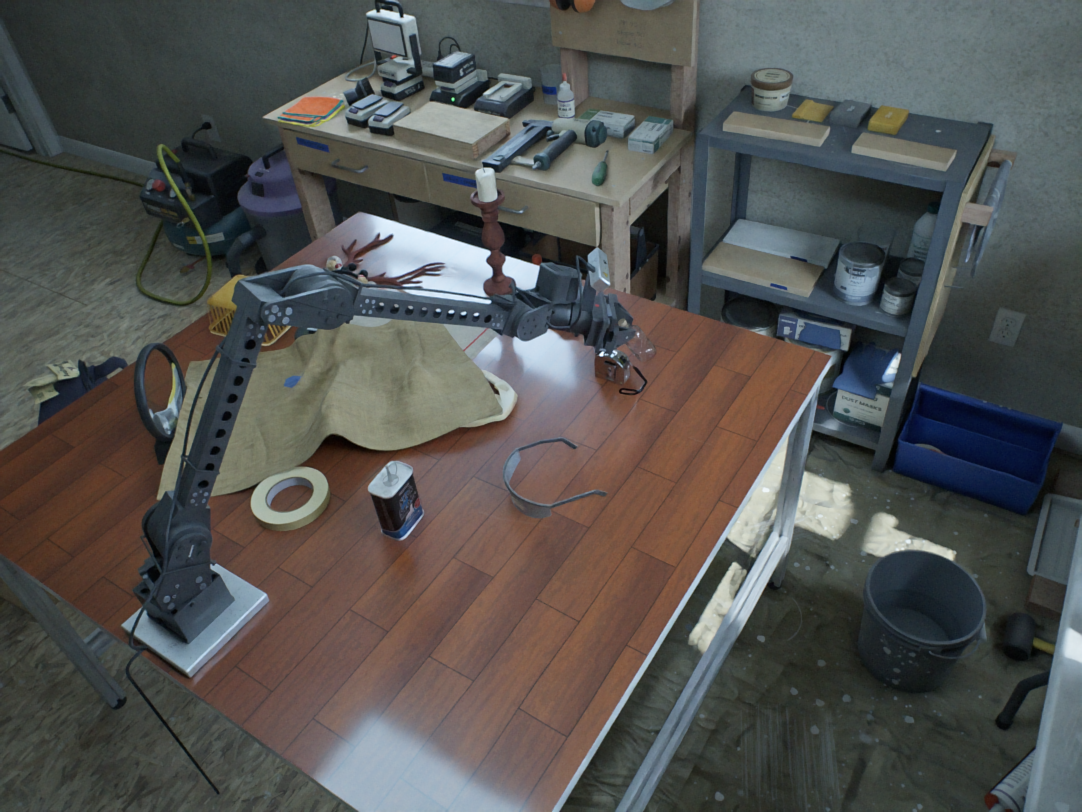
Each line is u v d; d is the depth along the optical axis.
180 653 1.236
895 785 1.770
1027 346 2.321
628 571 1.318
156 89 3.671
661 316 1.802
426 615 1.280
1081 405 2.343
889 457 2.455
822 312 2.194
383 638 1.255
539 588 1.304
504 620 1.265
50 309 3.297
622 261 2.255
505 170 2.209
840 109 2.066
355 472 1.512
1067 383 2.326
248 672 1.226
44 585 1.368
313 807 1.809
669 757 1.633
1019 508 2.257
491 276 1.899
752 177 2.443
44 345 3.121
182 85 3.559
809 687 1.943
